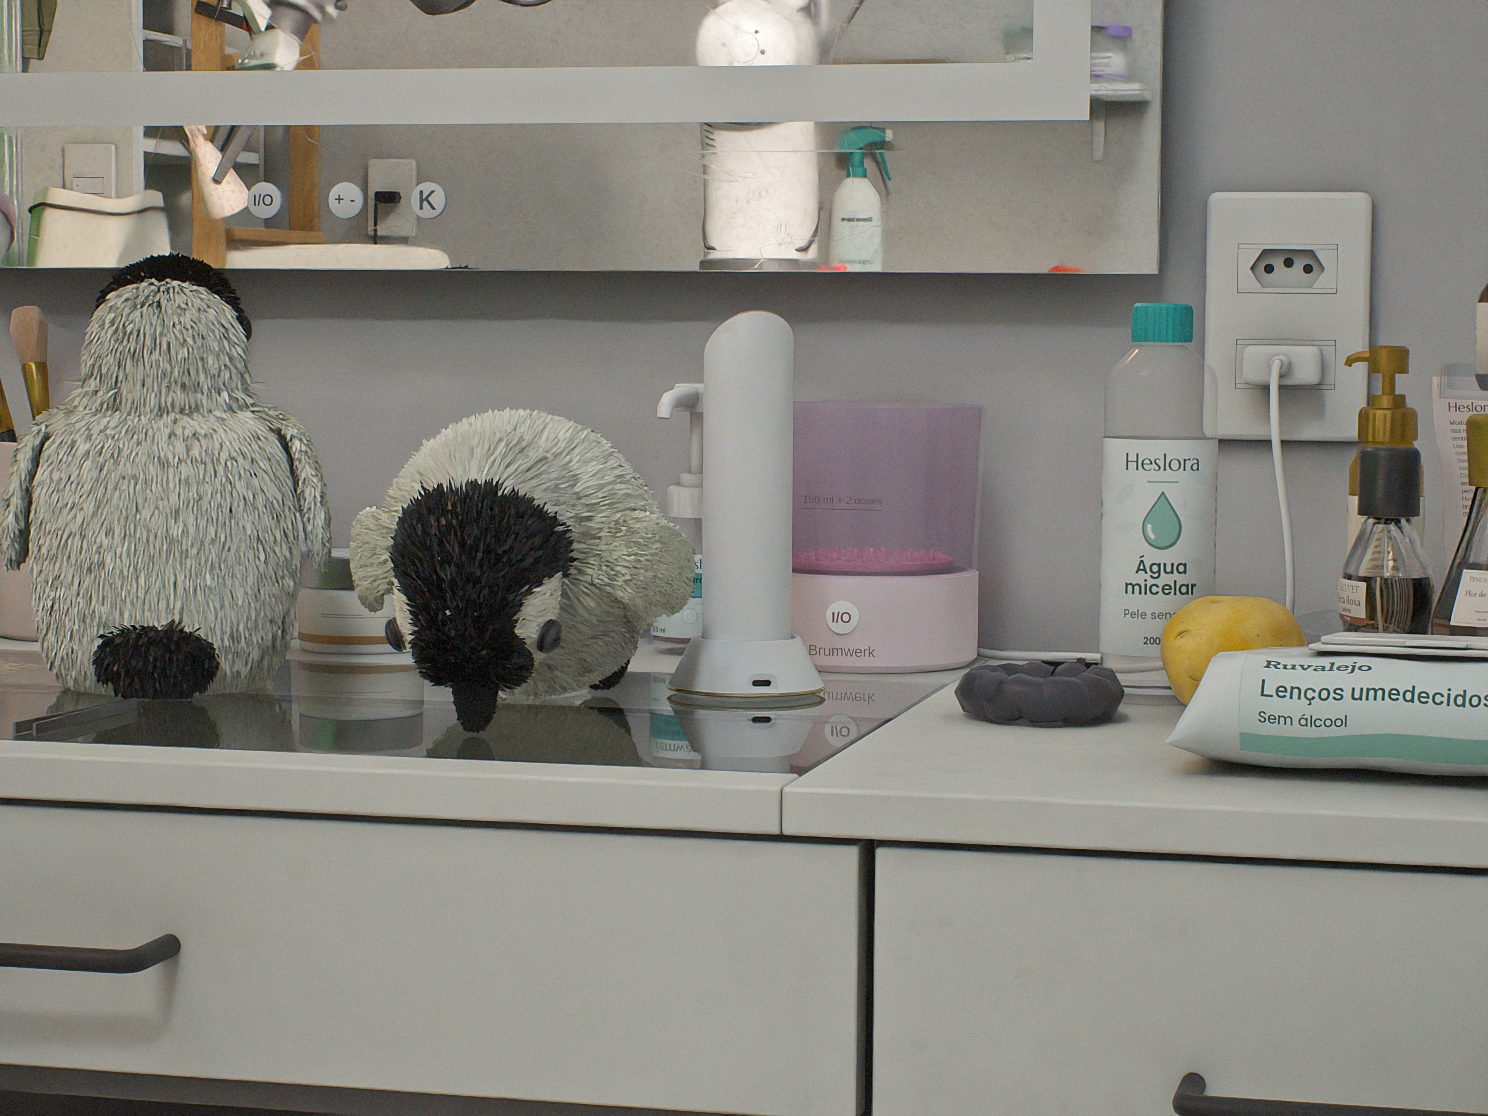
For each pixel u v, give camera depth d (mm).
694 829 1186
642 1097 1202
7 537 1456
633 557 1347
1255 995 1145
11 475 1452
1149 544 1416
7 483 1452
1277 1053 1144
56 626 1429
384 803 1214
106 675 1411
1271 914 1141
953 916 1169
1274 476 1614
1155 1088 1156
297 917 1230
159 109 1703
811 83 1619
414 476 1318
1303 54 1596
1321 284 1593
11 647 1627
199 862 1238
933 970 1172
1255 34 1601
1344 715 1184
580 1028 1206
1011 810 1157
